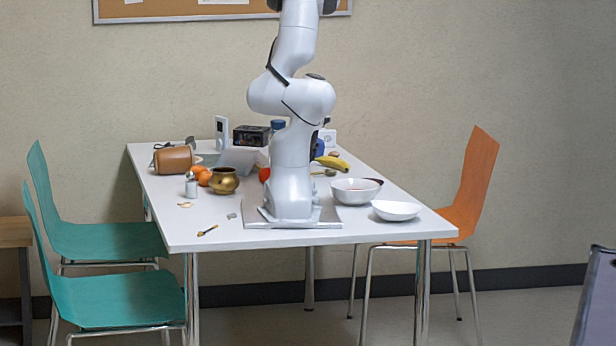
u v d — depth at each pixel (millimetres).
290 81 2710
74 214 3913
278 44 2733
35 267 3943
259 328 3836
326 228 2682
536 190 4102
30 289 3874
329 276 4087
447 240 3420
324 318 3919
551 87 4011
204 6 3776
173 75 3834
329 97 2662
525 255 4161
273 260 4045
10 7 3712
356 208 2868
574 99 4033
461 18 3908
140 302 2927
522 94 4004
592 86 4029
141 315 2823
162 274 3139
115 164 3887
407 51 3914
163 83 3837
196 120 3883
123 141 3870
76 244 3493
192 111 3873
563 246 4171
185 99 3860
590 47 3992
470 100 3986
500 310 3956
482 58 3953
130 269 3987
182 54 3820
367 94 3935
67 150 3854
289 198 2688
